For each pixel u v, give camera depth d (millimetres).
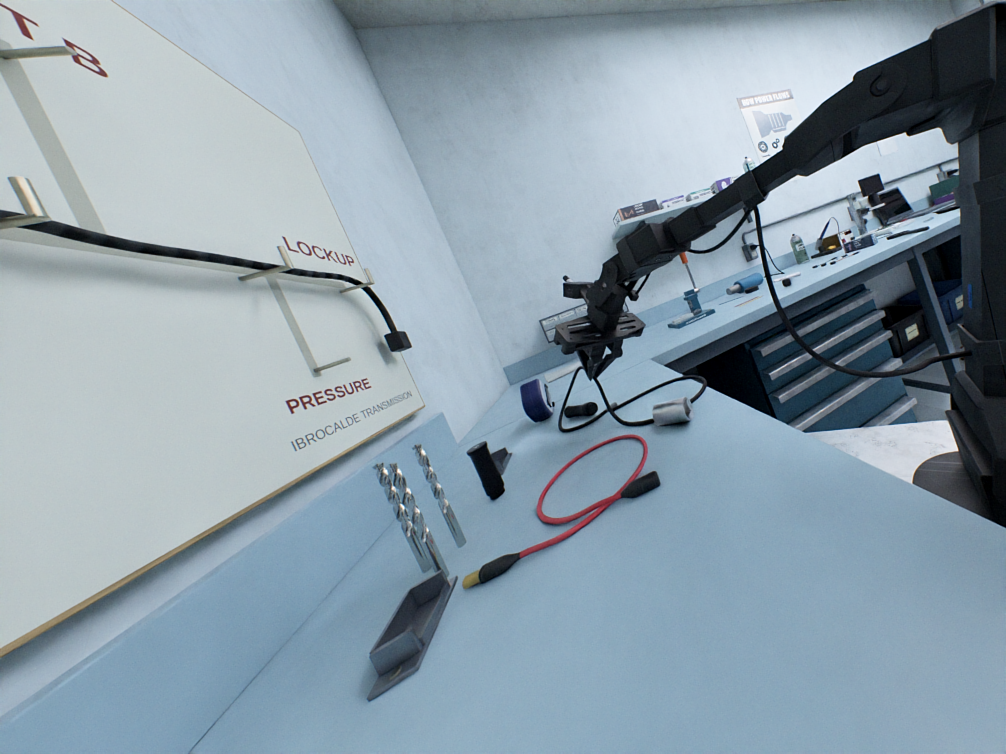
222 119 391
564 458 388
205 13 469
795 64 1894
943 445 397
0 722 142
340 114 775
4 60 225
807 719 107
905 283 2074
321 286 439
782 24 1883
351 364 434
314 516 305
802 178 1851
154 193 284
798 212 1823
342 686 189
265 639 235
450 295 1016
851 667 115
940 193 2072
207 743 185
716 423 331
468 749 135
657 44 1602
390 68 1220
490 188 1305
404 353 615
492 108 1329
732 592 157
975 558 134
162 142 309
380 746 149
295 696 194
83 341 207
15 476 165
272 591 250
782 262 1735
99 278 227
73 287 213
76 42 273
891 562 144
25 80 232
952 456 291
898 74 176
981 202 188
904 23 2256
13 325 184
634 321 488
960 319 1764
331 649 221
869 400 1080
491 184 1307
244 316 317
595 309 431
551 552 234
